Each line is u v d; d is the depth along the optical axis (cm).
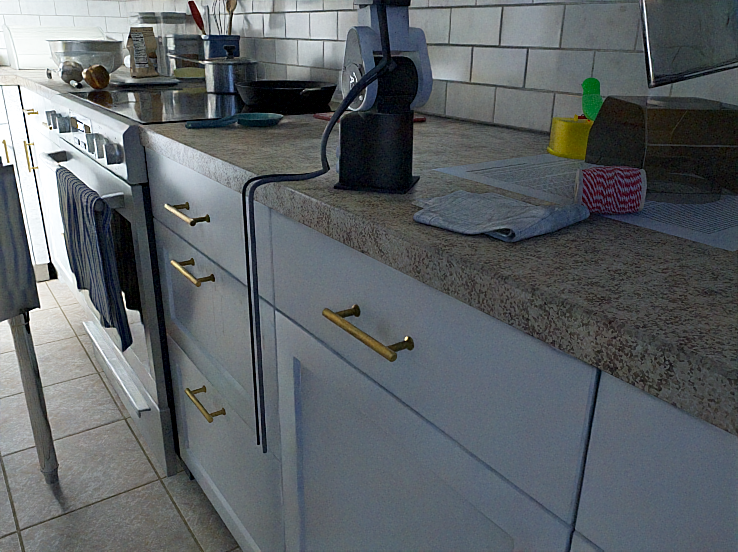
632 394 43.1
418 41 73.7
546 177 84.6
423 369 62.7
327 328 77.8
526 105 124.0
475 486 59.5
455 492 63.8
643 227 63.2
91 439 179.5
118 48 246.6
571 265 52.5
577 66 112.8
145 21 256.3
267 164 90.2
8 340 235.3
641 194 64.1
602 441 46.0
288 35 194.2
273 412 98.1
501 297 50.5
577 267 52.1
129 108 148.6
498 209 65.1
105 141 133.7
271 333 92.5
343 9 167.9
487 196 73.8
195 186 106.9
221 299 109.8
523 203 70.9
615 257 54.5
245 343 104.4
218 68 183.4
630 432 43.8
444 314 58.2
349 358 74.7
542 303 47.0
